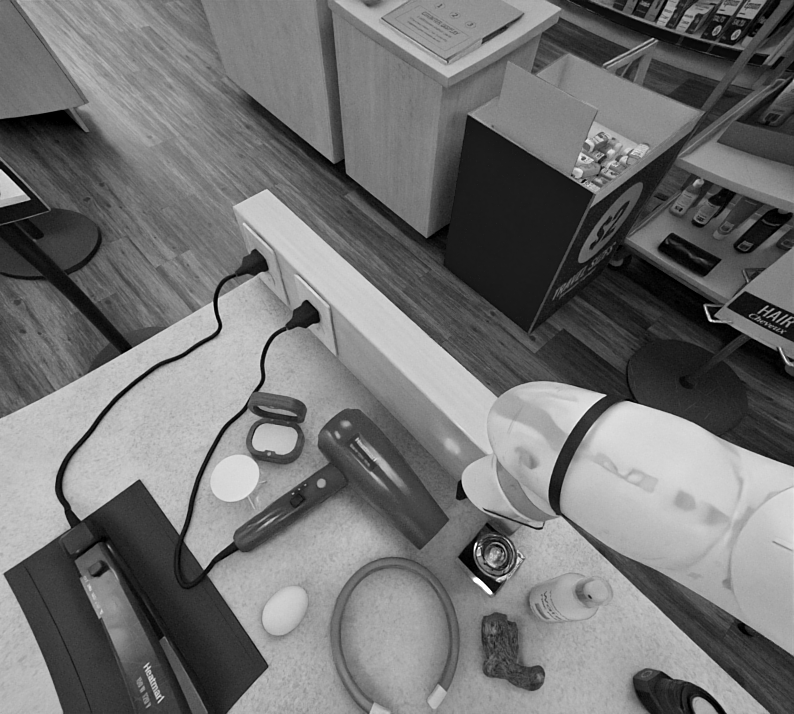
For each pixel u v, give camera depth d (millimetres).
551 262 1578
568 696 531
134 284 1991
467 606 571
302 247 660
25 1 2887
